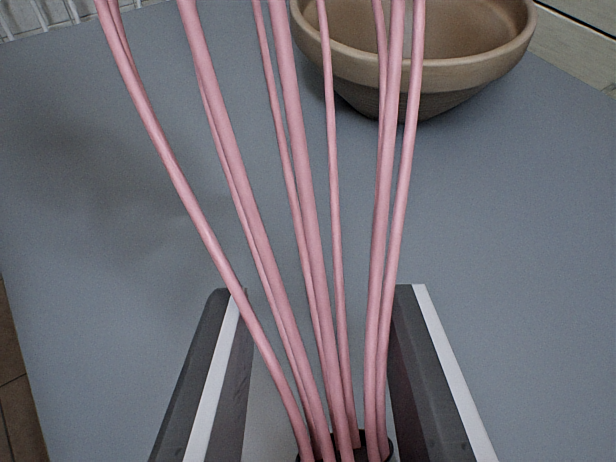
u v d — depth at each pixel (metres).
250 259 0.444
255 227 0.075
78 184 0.506
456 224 0.474
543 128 0.574
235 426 0.089
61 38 0.705
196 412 0.072
